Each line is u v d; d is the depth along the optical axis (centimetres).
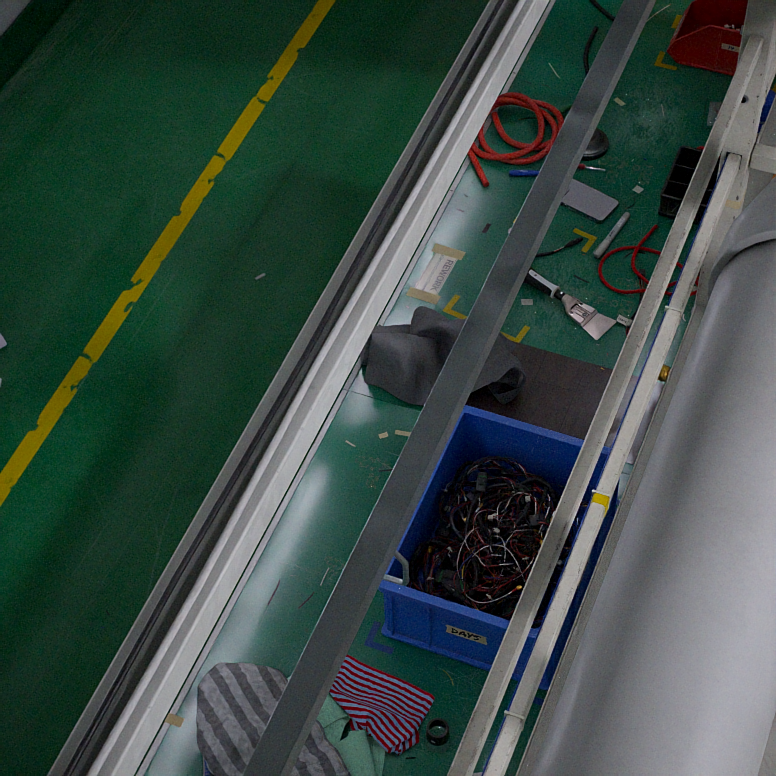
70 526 392.4
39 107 486.5
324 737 267.1
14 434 410.2
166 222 455.3
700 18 376.0
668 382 247.4
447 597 273.7
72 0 517.0
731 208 239.3
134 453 405.5
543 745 124.5
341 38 502.8
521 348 318.8
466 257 334.5
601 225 339.2
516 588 271.6
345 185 462.7
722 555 128.2
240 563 152.8
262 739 142.9
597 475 287.0
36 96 489.6
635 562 130.5
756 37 214.8
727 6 370.8
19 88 492.0
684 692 120.9
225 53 499.8
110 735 138.0
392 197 177.3
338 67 494.4
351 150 471.6
